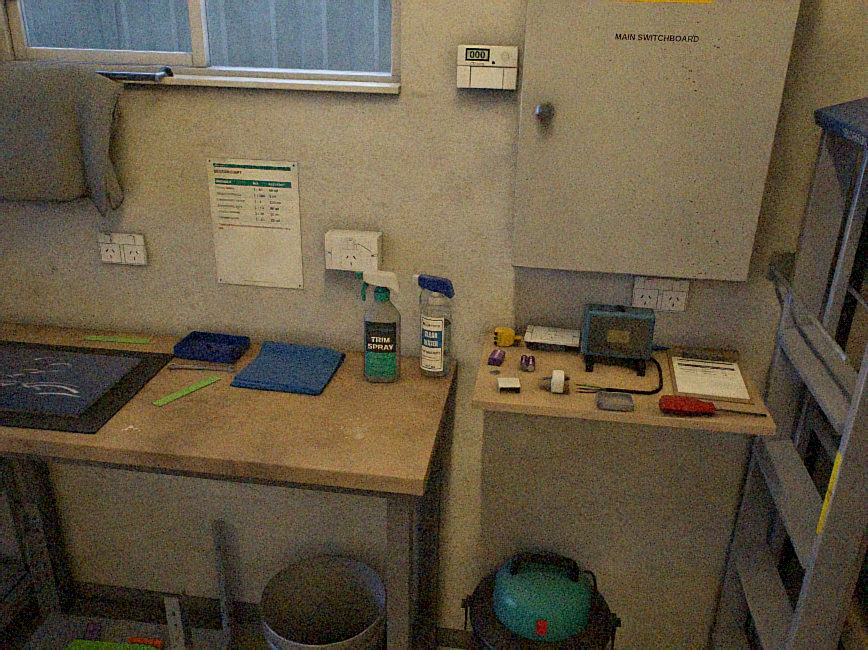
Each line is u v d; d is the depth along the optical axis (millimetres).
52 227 1843
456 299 1765
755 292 1659
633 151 1429
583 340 1601
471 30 1536
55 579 2222
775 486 1528
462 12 1525
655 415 1436
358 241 1688
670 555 1954
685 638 2049
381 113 1625
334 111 1638
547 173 1467
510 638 1719
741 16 1317
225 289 1841
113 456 1448
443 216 1693
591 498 1921
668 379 1575
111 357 1762
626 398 1484
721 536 1910
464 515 1997
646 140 1418
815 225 1478
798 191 1565
